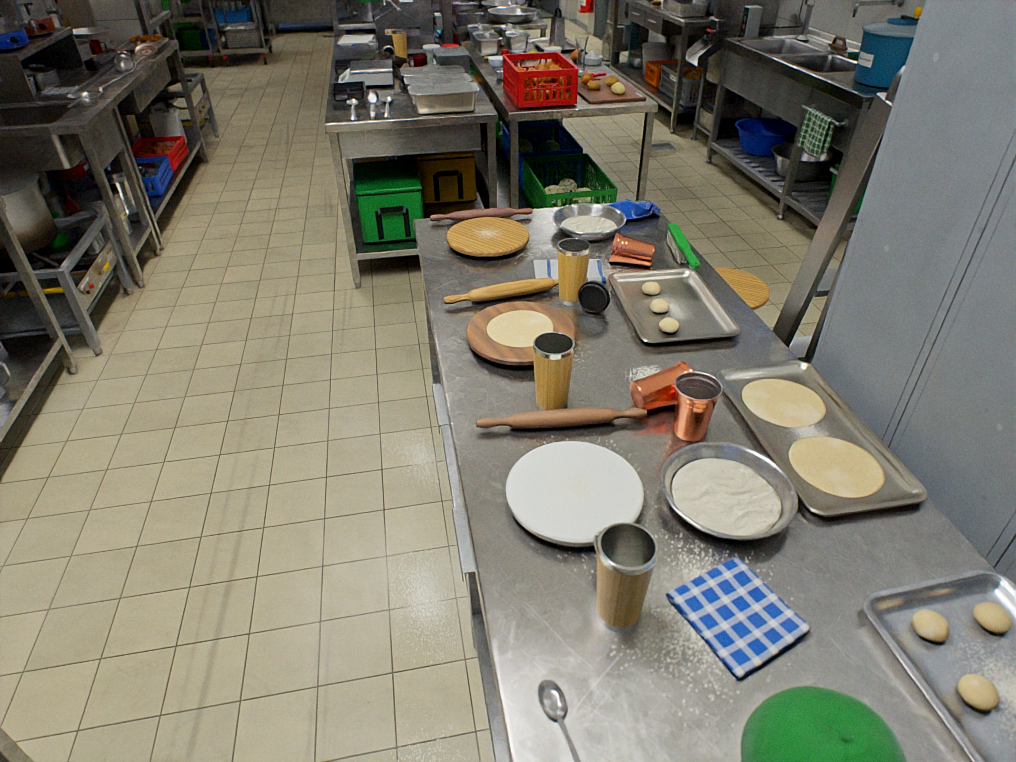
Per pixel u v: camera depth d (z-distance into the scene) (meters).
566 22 10.184
